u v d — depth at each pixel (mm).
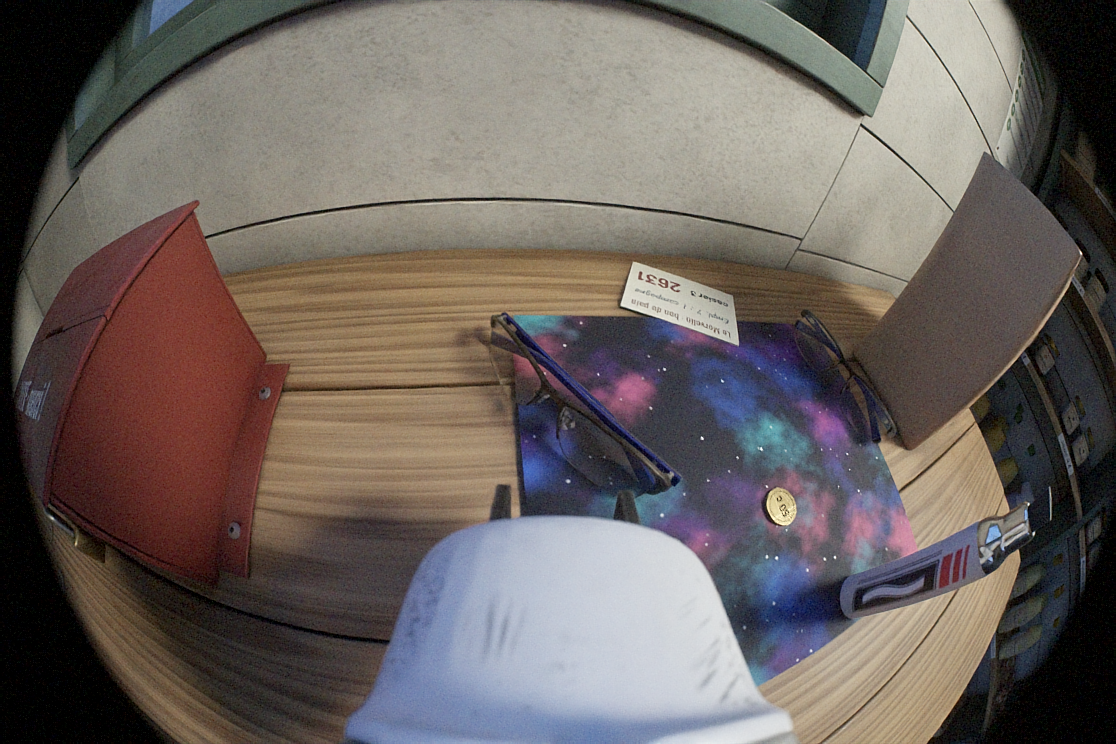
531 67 181
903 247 366
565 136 228
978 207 121
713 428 202
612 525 69
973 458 224
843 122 218
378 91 167
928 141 215
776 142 242
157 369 75
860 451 206
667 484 144
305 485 139
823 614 127
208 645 58
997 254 113
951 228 156
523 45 166
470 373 205
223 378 129
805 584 140
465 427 182
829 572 144
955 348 169
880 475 193
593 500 164
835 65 163
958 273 158
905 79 159
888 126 212
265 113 141
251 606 88
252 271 231
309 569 113
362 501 143
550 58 177
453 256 276
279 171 183
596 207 283
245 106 127
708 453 190
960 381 164
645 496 169
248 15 66
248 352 156
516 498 162
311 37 113
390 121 188
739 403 218
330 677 82
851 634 118
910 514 174
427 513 148
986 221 117
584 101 207
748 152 251
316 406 169
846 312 345
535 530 65
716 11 142
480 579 53
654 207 290
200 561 78
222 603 81
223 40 68
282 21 91
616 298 272
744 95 207
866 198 293
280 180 189
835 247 355
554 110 210
